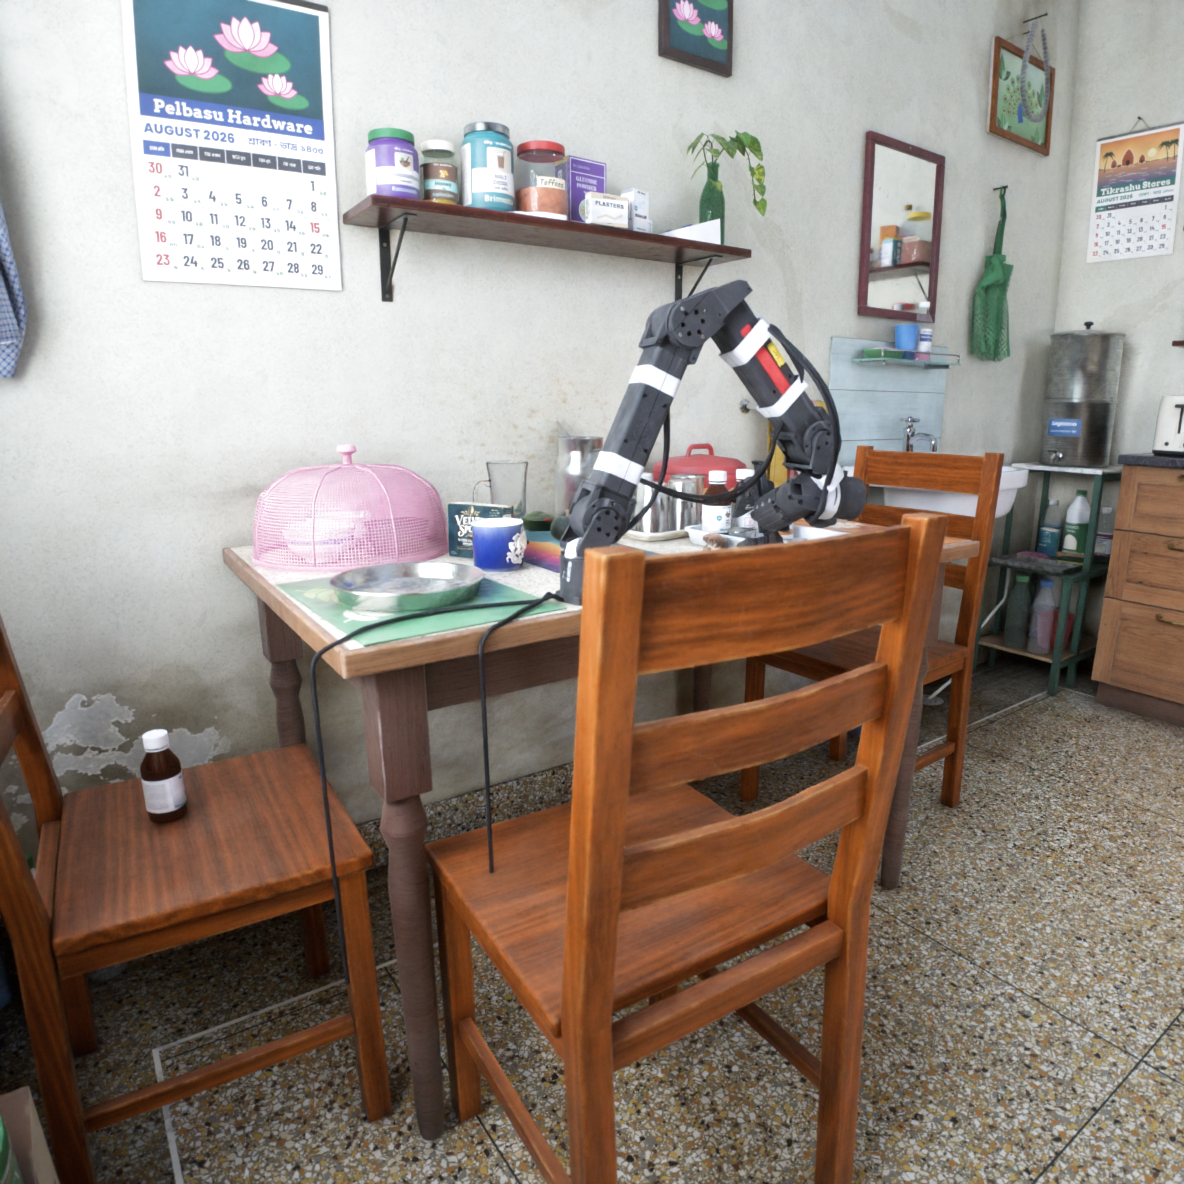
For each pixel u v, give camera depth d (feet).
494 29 4.937
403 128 4.752
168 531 4.467
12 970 4.366
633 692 1.930
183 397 4.373
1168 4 7.965
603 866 2.063
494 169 4.667
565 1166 3.342
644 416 3.142
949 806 6.445
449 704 3.095
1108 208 8.873
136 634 4.474
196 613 4.644
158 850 3.229
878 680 2.532
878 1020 4.169
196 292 4.300
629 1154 3.400
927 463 6.292
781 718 2.251
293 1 4.230
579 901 2.105
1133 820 6.158
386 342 4.973
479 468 5.525
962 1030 4.075
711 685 7.303
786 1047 3.281
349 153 4.605
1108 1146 3.336
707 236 5.638
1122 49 8.438
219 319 4.397
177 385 4.343
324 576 3.788
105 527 4.275
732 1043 4.036
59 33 3.674
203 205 4.211
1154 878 5.366
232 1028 4.100
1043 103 8.336
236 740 4.926
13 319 3.655
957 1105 3.608
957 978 4.469
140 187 4.020
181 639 4.623
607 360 5.950
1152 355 8.760
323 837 3.357
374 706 2.882
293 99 4.351
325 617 3.019
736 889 2.995
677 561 1.927
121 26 3.817
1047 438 9.091
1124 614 8.170
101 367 4.110
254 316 4.500
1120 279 8.913
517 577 3.751
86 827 3.394
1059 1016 4.139
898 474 6.498
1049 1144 3.369
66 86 3.744
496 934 2.738
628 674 1.904
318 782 3.857
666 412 3.173
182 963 4.591
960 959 4.629
